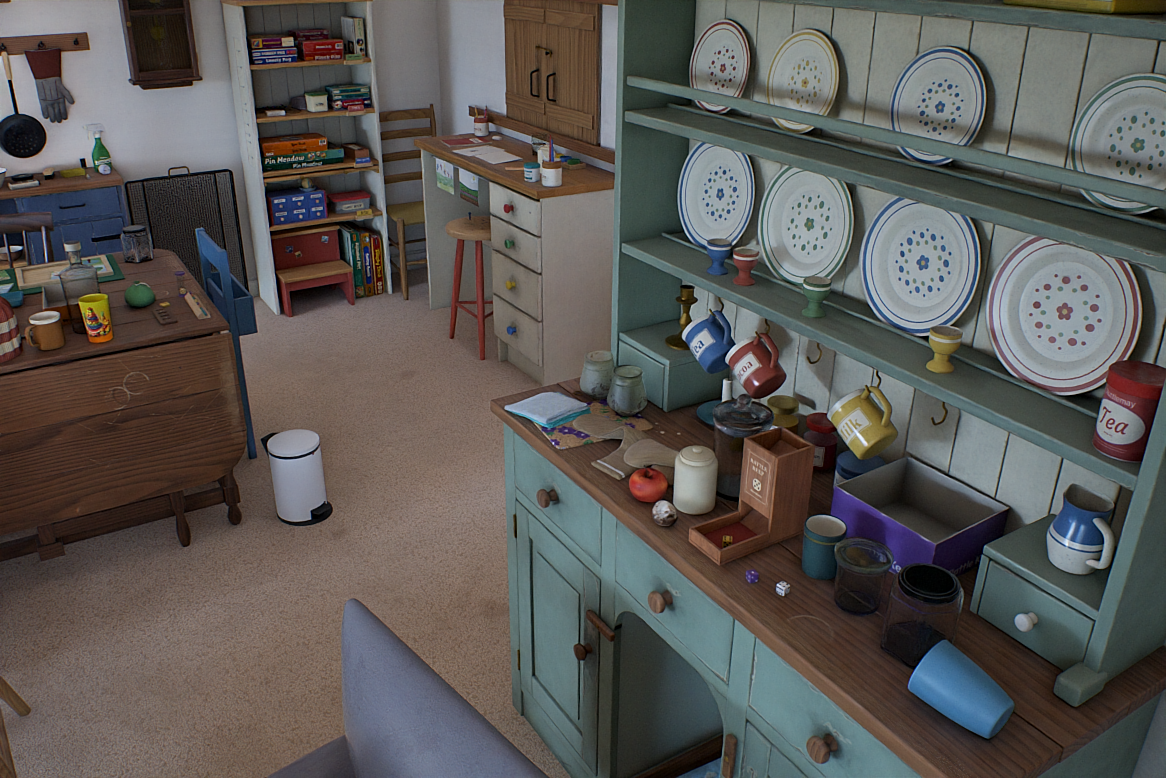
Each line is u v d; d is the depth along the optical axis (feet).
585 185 12.809
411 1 16.979
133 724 7.904
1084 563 4.381
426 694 5.009
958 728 4.095
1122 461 4.026
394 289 17.782
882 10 4.495
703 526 5.376
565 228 12.925
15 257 14.257
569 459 6.210
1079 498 4.498
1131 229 3.938
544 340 13.410
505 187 13.298
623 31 6.257
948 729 4.090
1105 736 4.409
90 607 9.290
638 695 6.718
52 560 9.982
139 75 14.723
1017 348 4.761
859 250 5.694
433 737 4.808
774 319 5.634
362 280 17.231
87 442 9.155
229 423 9.857
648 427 6.594
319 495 10.718
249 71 14.872
